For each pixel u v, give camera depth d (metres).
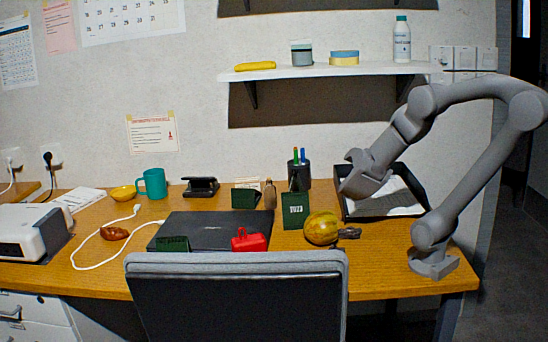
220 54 1.303
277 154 1.417
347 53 1.124
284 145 1.404
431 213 0.800
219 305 0.688
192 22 1.269
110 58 1.325
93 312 1.061
